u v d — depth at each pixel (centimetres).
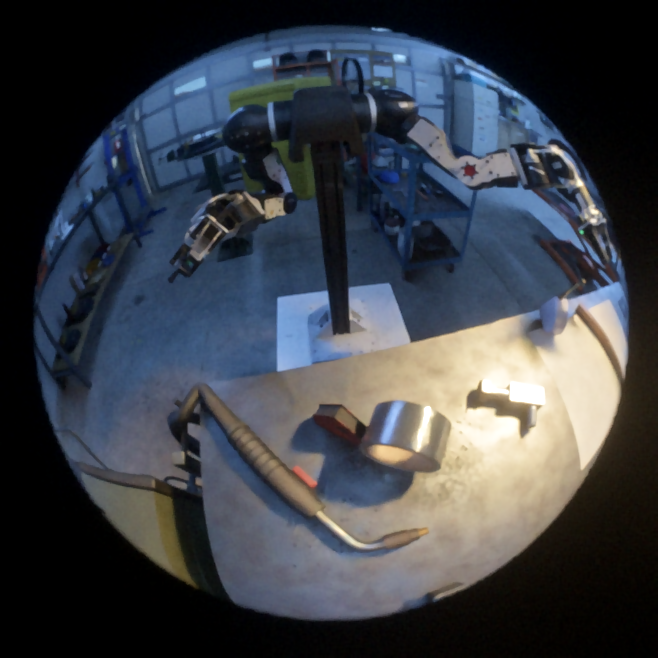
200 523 46.1
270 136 47.4
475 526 24.7
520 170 36.8
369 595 20.1
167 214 300.0
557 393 34.3
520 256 196.5
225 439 35.6
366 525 27.4
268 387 40.7
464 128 346.6
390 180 177.4
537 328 43.0
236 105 208.9
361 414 37.0
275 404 38.8
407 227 148.0
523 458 29.3
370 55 253.4
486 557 20.6
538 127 305.6
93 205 155.7
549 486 24.9
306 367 42.5
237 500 30.0
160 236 262.7
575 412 31.1
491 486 28.0
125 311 190.3
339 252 74.5
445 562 22.1
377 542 24.2
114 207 257.2
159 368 153.0
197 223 41.0
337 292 83.9
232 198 54.0
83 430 121.1
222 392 40.5
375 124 47.3
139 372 151.6
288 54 218.7
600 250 27.8
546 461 27.8
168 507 37.9
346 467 32.5
